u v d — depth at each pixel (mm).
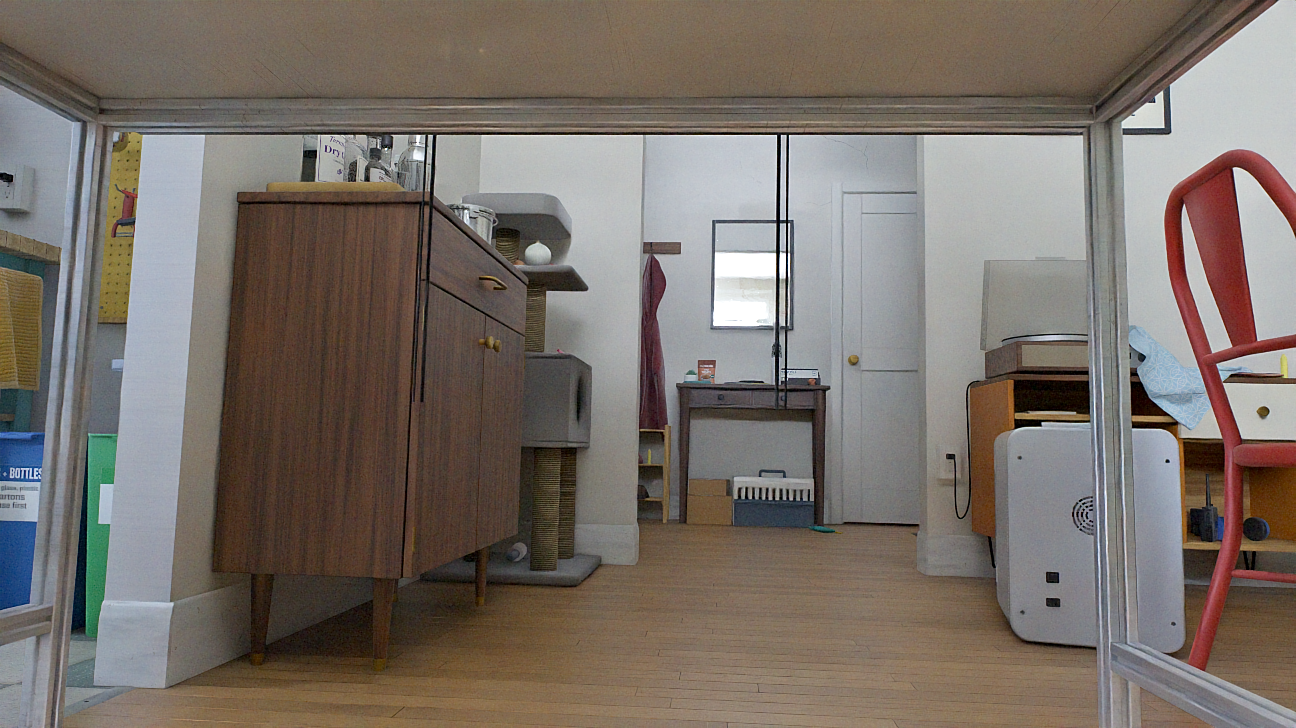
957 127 1056
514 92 1056
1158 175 3026
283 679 1497
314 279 1585
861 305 5079
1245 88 3031
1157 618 1828
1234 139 3017
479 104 1073
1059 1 816
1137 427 2787
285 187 1640
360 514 1534
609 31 895
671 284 5186
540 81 1022
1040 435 1934
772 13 851
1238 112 3025
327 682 1484
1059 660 1764
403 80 1028
